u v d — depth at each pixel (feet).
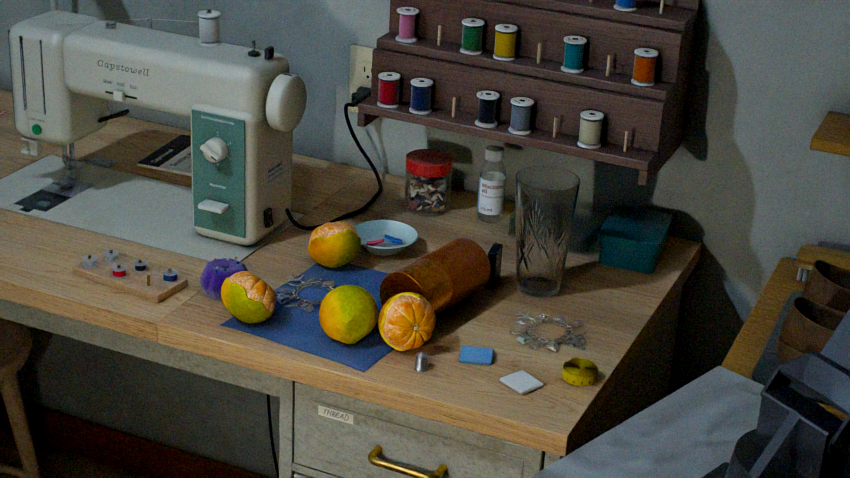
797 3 6.669
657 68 6.730
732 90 6.945
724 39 6.870
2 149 7.932
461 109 7.022
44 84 7.088
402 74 7.085
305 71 7.888
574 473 5.124
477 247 6.528
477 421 5.738
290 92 6.688
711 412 5.546
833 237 7.004
